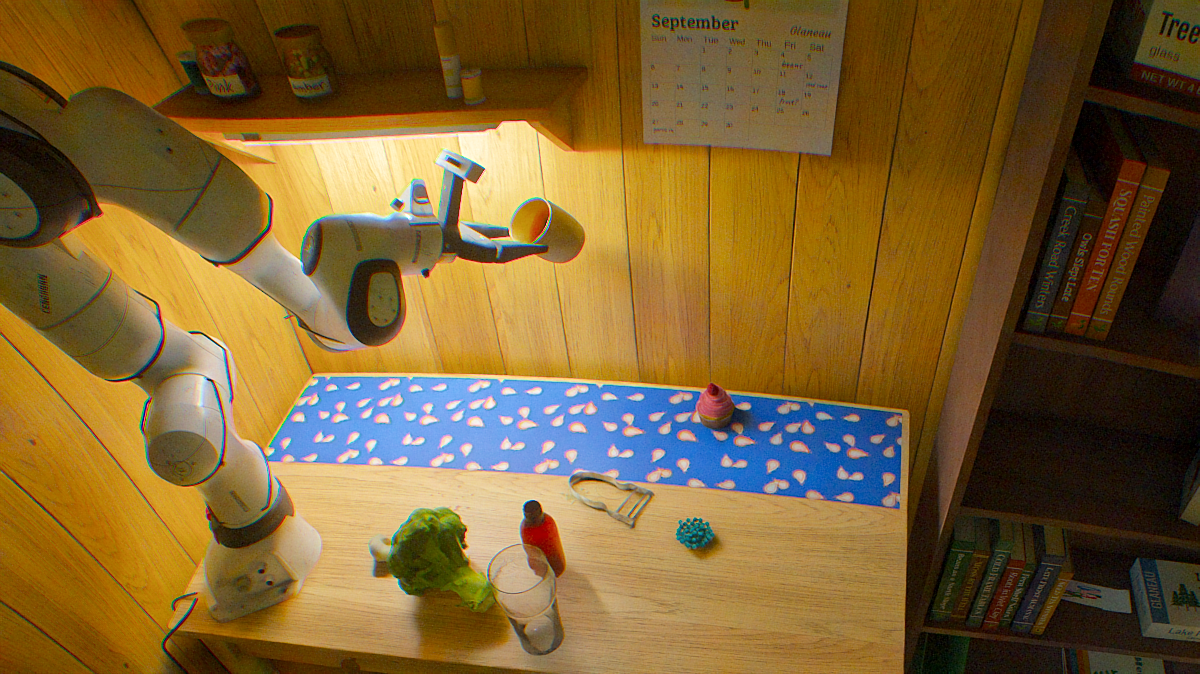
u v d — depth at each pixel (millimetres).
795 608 1209
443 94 882
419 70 930
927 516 1536
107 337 708
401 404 1350
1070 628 1639
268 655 1193
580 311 1327
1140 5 721
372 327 879
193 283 1021
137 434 966
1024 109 937
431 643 1109
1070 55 723
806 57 941
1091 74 751
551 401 1383
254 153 972
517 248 1012
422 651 1100
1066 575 1458
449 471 1278
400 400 1355
